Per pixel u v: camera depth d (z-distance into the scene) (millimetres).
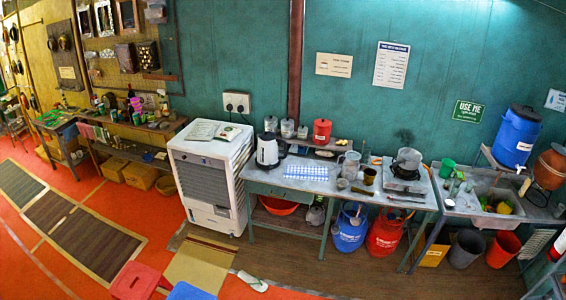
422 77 1548
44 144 2494
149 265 1768
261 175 1674
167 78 2051
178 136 1808
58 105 2617
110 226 2054
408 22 1413
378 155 1913
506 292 1424
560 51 1106
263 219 1900
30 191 2257
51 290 1337
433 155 1781
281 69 1797
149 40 1960
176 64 2005
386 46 1511
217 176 1767
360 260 1906
